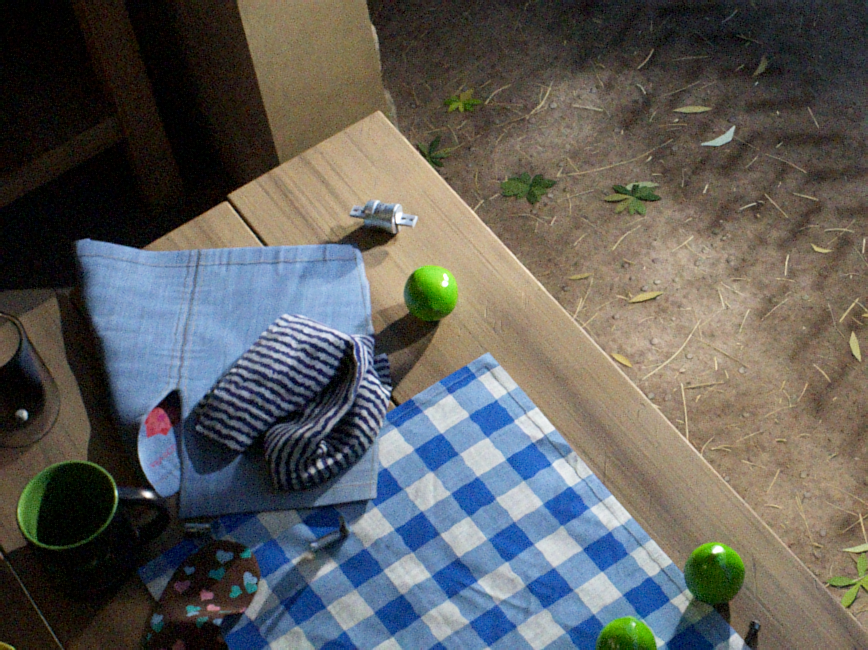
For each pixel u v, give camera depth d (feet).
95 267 6.445
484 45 10.830
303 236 6.614
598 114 10.526
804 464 9.236
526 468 6.071
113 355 6.235
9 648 5.400
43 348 6.343
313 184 6.748
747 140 10.413
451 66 10.741
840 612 5.784
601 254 9.968
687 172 10.284
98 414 6.190
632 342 9.646
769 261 9.941
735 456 9.263
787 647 5.717
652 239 10.023
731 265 9.926
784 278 9.877
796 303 9.785
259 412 6.036
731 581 5.690
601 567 5.865
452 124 10.492
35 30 9.921
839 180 10.251
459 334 6.374
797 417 9.390
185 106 10.278
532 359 6.315
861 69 10.708
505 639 5.723
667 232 10.049
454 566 5.867
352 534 5.929
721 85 10.641
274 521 5.955
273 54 8.758
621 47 10.811
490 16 10.960
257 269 6.518
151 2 9.737
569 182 10.249
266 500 5.987
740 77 10.675
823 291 9.828
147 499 5.721
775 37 10.850
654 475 6.061
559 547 5.908
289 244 6.594
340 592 5.813
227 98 9.432
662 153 10.361
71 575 5.659
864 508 9.097
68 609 5.776
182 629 5.677
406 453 6.100
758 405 9.430
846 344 9.638
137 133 9.687
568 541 5.920
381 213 6.557
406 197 6.712
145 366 6.222
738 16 10.946
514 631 5.738
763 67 10.709
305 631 5.736
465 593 5.813
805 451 9.278
